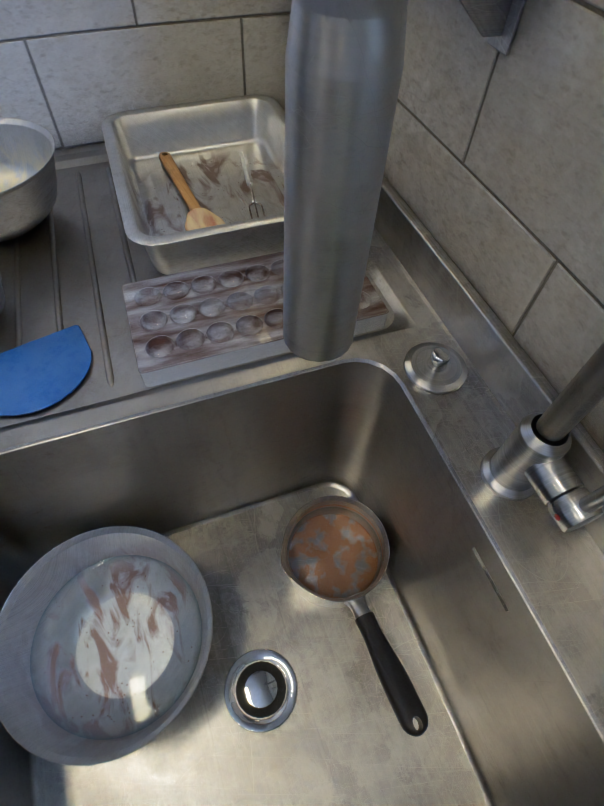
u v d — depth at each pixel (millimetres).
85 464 489
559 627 363
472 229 470
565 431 350
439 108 466
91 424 450
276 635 608
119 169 591
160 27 646
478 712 500
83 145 735
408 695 495
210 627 515
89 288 563
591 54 303
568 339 391
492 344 467
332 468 698
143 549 597
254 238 569
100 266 586
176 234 521
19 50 611
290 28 93
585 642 357
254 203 661
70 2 590
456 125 450
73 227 628
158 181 688
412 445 501
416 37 469
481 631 454
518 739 433
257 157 734
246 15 671
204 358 477
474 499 422
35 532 558
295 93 99
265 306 520
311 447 631
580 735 346
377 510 648
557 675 357
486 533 407
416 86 491
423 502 508
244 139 754
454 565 475
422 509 515
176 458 539
